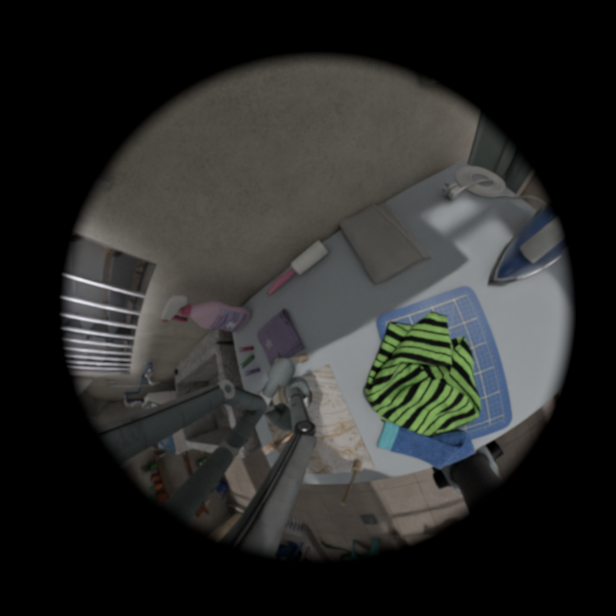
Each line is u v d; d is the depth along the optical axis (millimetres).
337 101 130
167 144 99
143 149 84
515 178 407
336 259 366
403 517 484
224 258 337
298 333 366
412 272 274
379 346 273
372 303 300
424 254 262
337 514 679
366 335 290
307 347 345
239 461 1264
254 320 454
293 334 360
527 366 128
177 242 238
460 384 175
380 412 225
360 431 244
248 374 402
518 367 137
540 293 132
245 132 140
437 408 179
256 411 98
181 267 291
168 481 812
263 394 112
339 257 364
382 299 292
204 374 752
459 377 178
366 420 246
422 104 132
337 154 220
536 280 139
